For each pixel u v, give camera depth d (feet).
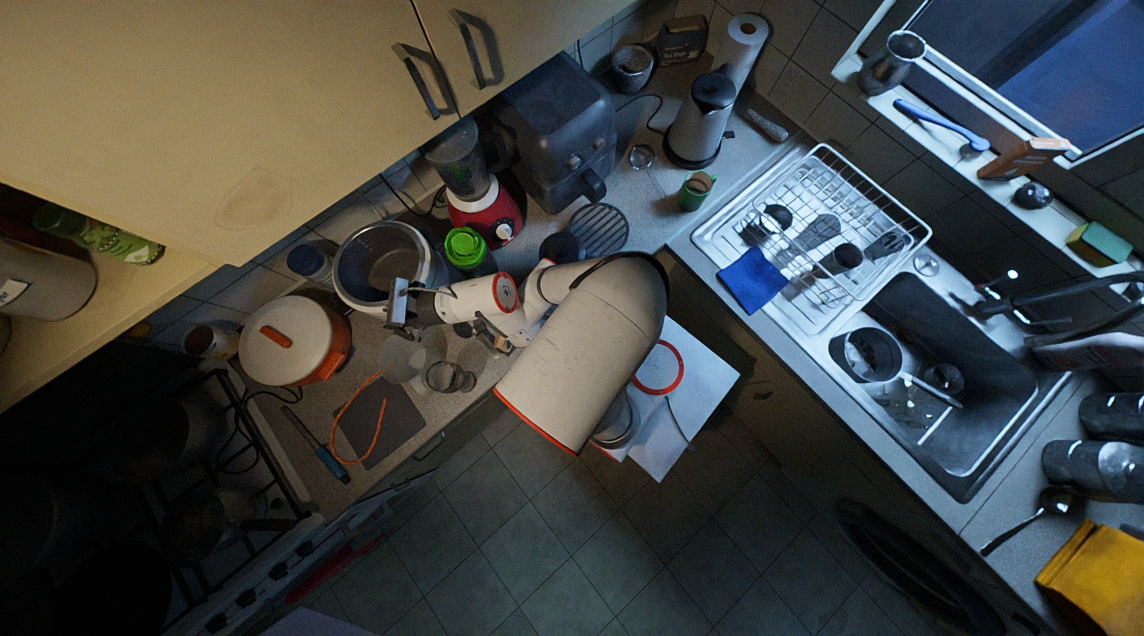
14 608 2.856
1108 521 2.919
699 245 3.572
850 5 2.971
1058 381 3.199
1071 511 2.941
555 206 3.446
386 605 5.374
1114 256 2.777
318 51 1.330
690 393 3.136
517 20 1.766
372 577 5.470
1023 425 3.107
